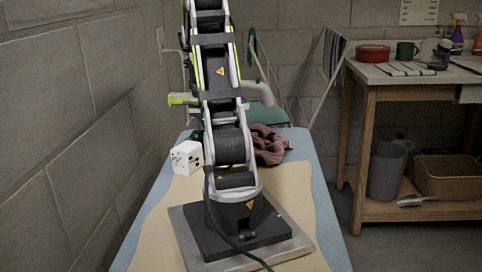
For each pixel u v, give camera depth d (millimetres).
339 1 1937
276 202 643
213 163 532
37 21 544
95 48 744
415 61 1774
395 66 1656
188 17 778
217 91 555
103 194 773
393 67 1638
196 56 560
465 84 1511
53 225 582
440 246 1774
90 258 705
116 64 854
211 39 568
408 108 2164
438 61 1568
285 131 996
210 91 553
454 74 1513
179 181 762
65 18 625
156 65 1181
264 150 859
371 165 1849
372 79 1502
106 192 788
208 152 520
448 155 2016
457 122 2182
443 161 2030
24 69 514
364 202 1899
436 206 1832
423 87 1546
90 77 722
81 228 674
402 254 1739
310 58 1978
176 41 1459
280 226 556
